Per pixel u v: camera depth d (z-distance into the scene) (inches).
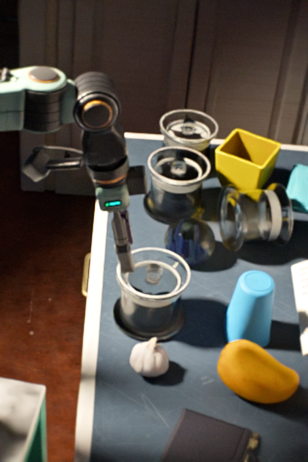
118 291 48.07
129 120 101.50
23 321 91.71
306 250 52.19
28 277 97.22
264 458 39.72
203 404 42.12
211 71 97.42
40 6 92.47
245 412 41.89
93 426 40.51
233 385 41.67
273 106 100.08
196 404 42.08
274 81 97.65
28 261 99.35
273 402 41.72
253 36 93.81
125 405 41.69
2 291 95.07
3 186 110.32
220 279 49.52
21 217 105.61
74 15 92.50
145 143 60.06
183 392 42.64
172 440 39.93
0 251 100.33
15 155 116.02
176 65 96.44
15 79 31.35
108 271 49.31
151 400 42.07
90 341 44.89
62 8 92.56
